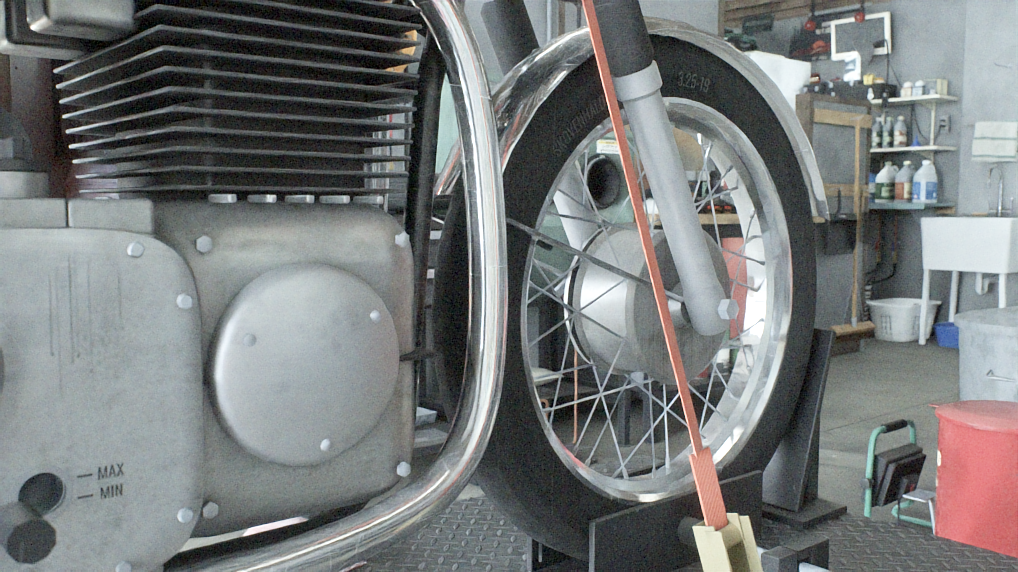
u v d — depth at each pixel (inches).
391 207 113.70
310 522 30.87
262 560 25.93
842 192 224.92
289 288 25.67
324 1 28.60
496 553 47.55
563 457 41.04
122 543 23.36
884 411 167.03
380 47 30.61
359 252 28.02
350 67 28.55
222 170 26.49
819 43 288.48
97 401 22.75
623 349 44.11
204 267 25.03
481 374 32.72
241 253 25.64
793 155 50.55
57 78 104.10
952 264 237.99
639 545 43.30
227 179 27.41
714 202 154.28
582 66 40.41
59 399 22.19
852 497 117.50
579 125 40.12
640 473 49.42
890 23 271.22
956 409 93.05
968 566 45.96
